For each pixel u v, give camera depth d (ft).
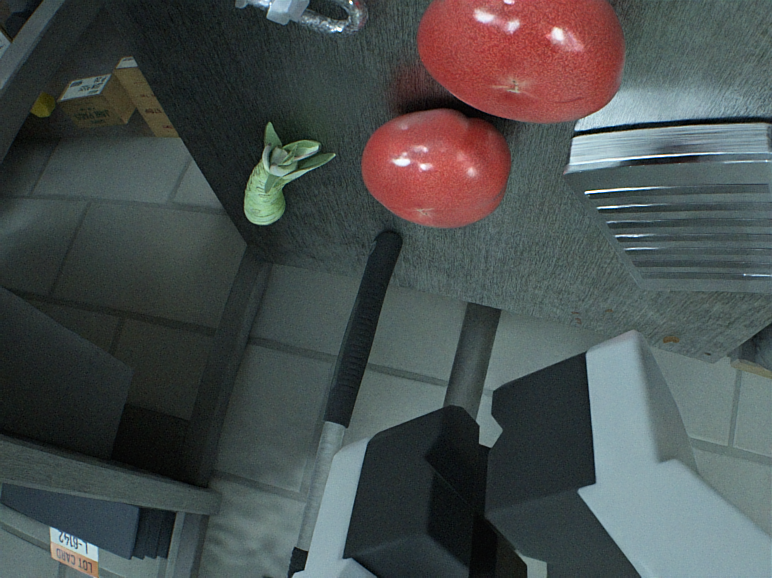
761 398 3.089
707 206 1.009
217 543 2.761
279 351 2.941
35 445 1.253
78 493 1.496
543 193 1.276
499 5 0.603
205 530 2.678
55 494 2.095
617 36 0.665
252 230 1.729
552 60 0.654
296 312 2.976
